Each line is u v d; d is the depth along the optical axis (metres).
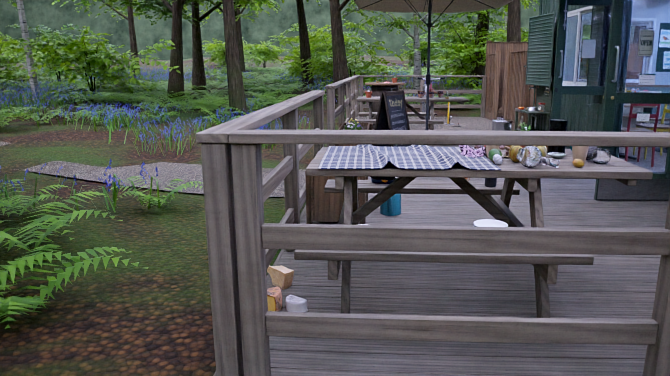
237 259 1.985
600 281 3.110
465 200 5.027
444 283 3.114
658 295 1.953
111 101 14.688
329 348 2.402
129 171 6.187
